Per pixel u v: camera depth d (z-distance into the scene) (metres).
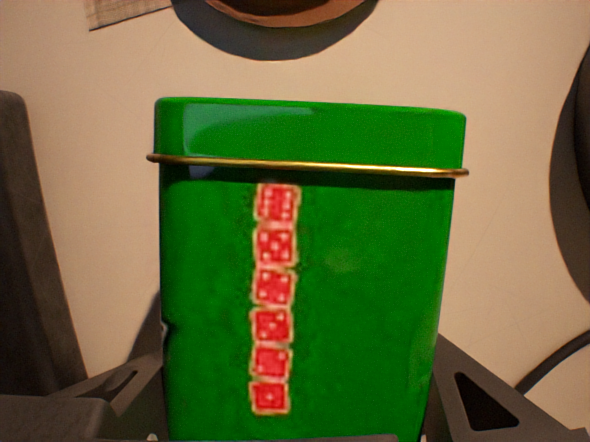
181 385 0.104
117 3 0.203
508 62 0.197
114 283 0.225
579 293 0.211
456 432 0.094
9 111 0.189
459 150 0.093
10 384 0.192
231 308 0.099
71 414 0.079
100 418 0.079
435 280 0.098
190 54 0.206
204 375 0.103
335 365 0.100
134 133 0.213
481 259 0.211
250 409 0.103
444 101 0.202
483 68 0.199
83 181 0.218
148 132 0.212
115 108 0.212
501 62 0.198
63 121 0.214
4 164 0.183
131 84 0.210
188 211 0.096
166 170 0.097
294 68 0.204
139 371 0.109
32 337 0.188
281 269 0.097
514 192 0.206
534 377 0.212
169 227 0.098
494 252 0.210
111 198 0.218
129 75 0.209
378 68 0.202
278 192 0.094
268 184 0.094
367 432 0.103
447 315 0.216
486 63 0.198
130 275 0.224
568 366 0.216
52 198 0.220
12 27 0.209
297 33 0.202
